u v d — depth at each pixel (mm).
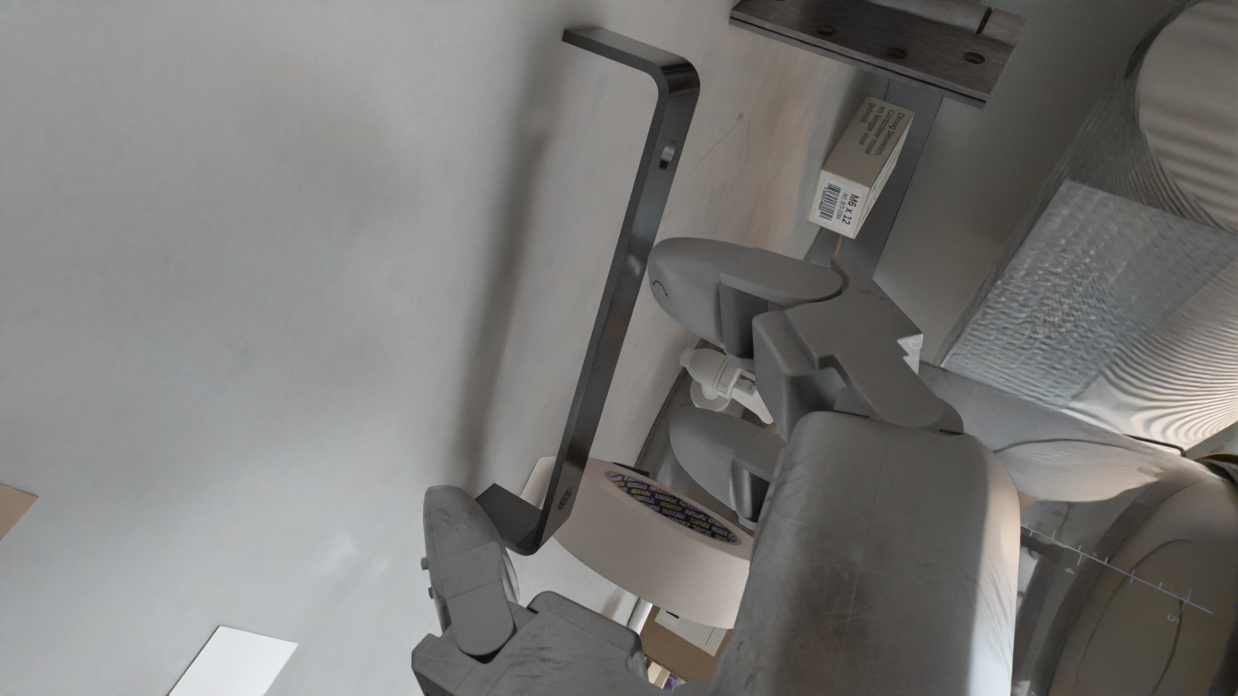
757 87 451
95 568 171
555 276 316
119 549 174
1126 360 666
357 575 278
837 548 118
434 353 258
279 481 214
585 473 411
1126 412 722
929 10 364
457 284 251
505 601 154
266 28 149
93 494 161
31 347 136
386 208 204
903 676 105
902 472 125
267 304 181
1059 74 831
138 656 195
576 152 285
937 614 108
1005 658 114
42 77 119
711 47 359
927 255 1176
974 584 111
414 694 385
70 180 130
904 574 113
